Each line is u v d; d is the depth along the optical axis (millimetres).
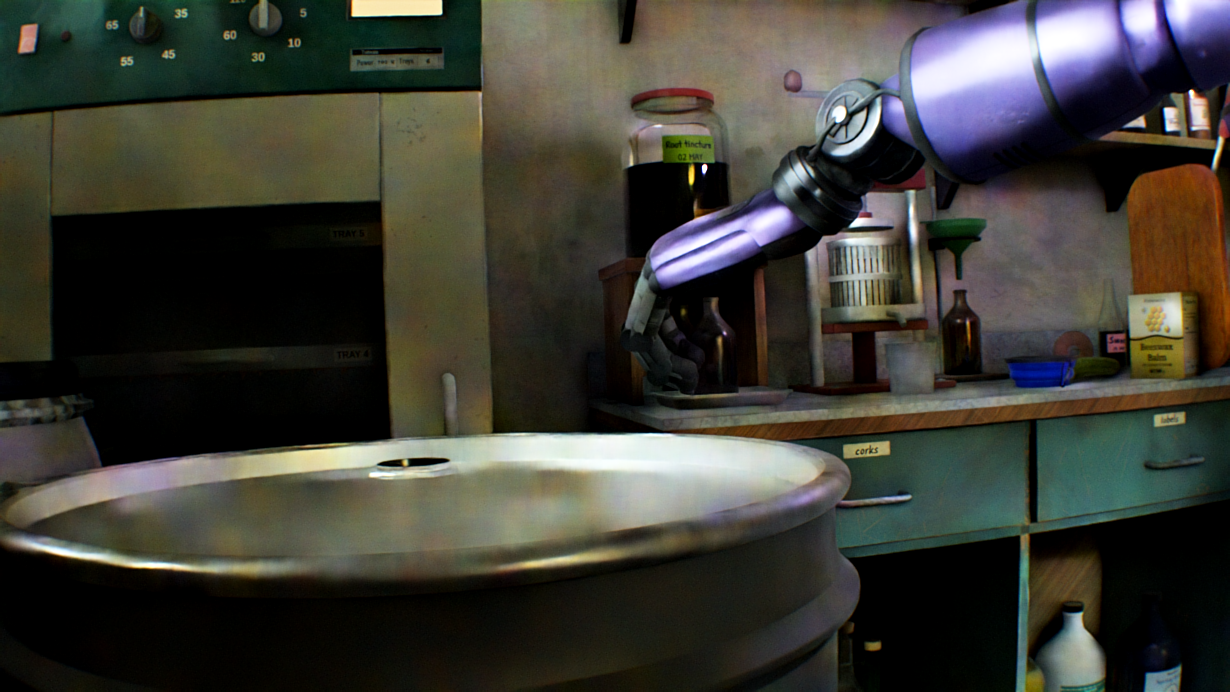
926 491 1479
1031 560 2143
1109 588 2151
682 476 857
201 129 1202
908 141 861
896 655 1972
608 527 634
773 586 545
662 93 1744
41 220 1158
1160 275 1850
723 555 514
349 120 1239
